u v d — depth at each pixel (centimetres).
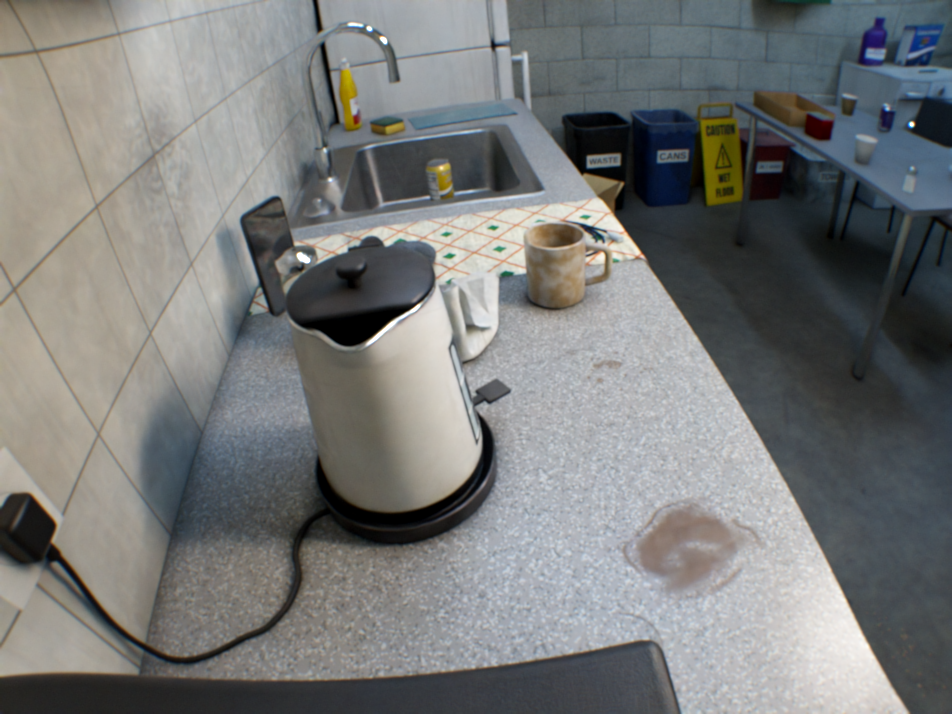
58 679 9.0
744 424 55.9
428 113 167.1
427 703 8.7
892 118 190.0
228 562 48.8
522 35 273.8
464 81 175.4
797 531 44.9
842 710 31.8
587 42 278.3
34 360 34.3
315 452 59.4
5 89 31.9
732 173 298.9
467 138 146.4
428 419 44.5
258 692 8.9
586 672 8.9
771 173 295.8
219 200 75.9
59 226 38.3
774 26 272.1
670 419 57.9
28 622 28.8
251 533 51.4
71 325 39.6
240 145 86.0
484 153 148.8
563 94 297.1
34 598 29.8
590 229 92.0
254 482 56.6
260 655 41.1
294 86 125.0
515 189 109.2
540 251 70.6
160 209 57.5
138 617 41.5
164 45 57.3
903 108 250.6
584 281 75.5
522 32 272.8
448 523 49.3
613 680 8.7
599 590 43.8
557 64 285.5
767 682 34.8
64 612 32.3
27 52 34.0
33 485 32.1
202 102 70.1
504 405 62.3
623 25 273.0
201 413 63.6
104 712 8.4
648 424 57.7
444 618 43.3
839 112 218.2
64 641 31.5
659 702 8.2
